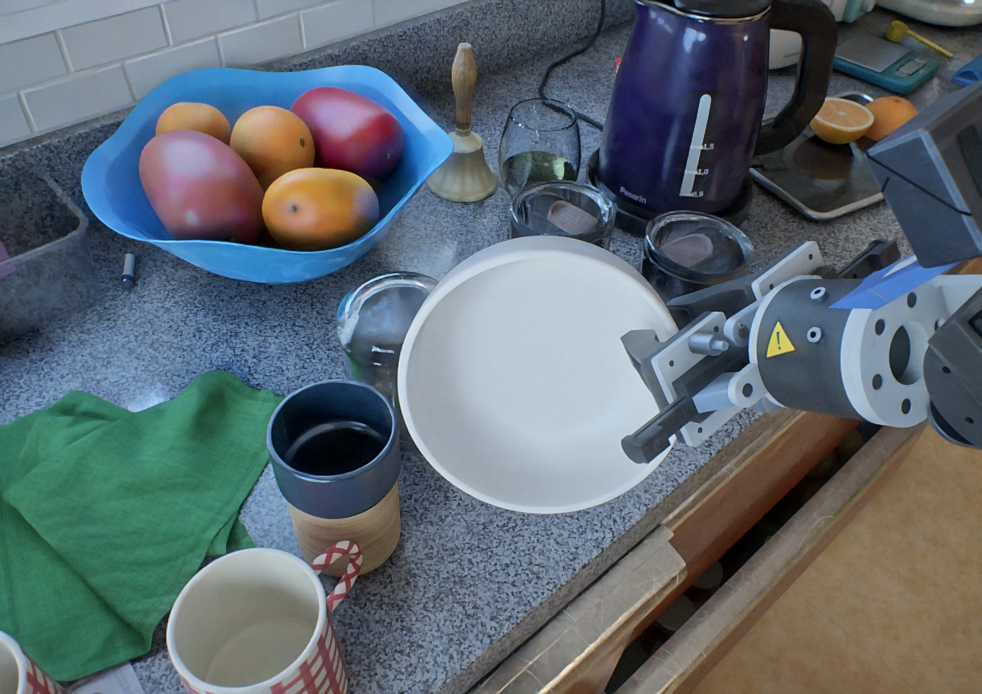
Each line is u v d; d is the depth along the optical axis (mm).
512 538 581
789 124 840
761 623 1455
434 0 990
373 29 955
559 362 461
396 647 521
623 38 1193
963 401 265
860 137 990
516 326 454
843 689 1374
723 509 876
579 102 1049
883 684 1382
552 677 576
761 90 769
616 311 446
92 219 825
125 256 779
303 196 631
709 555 970
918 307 297
